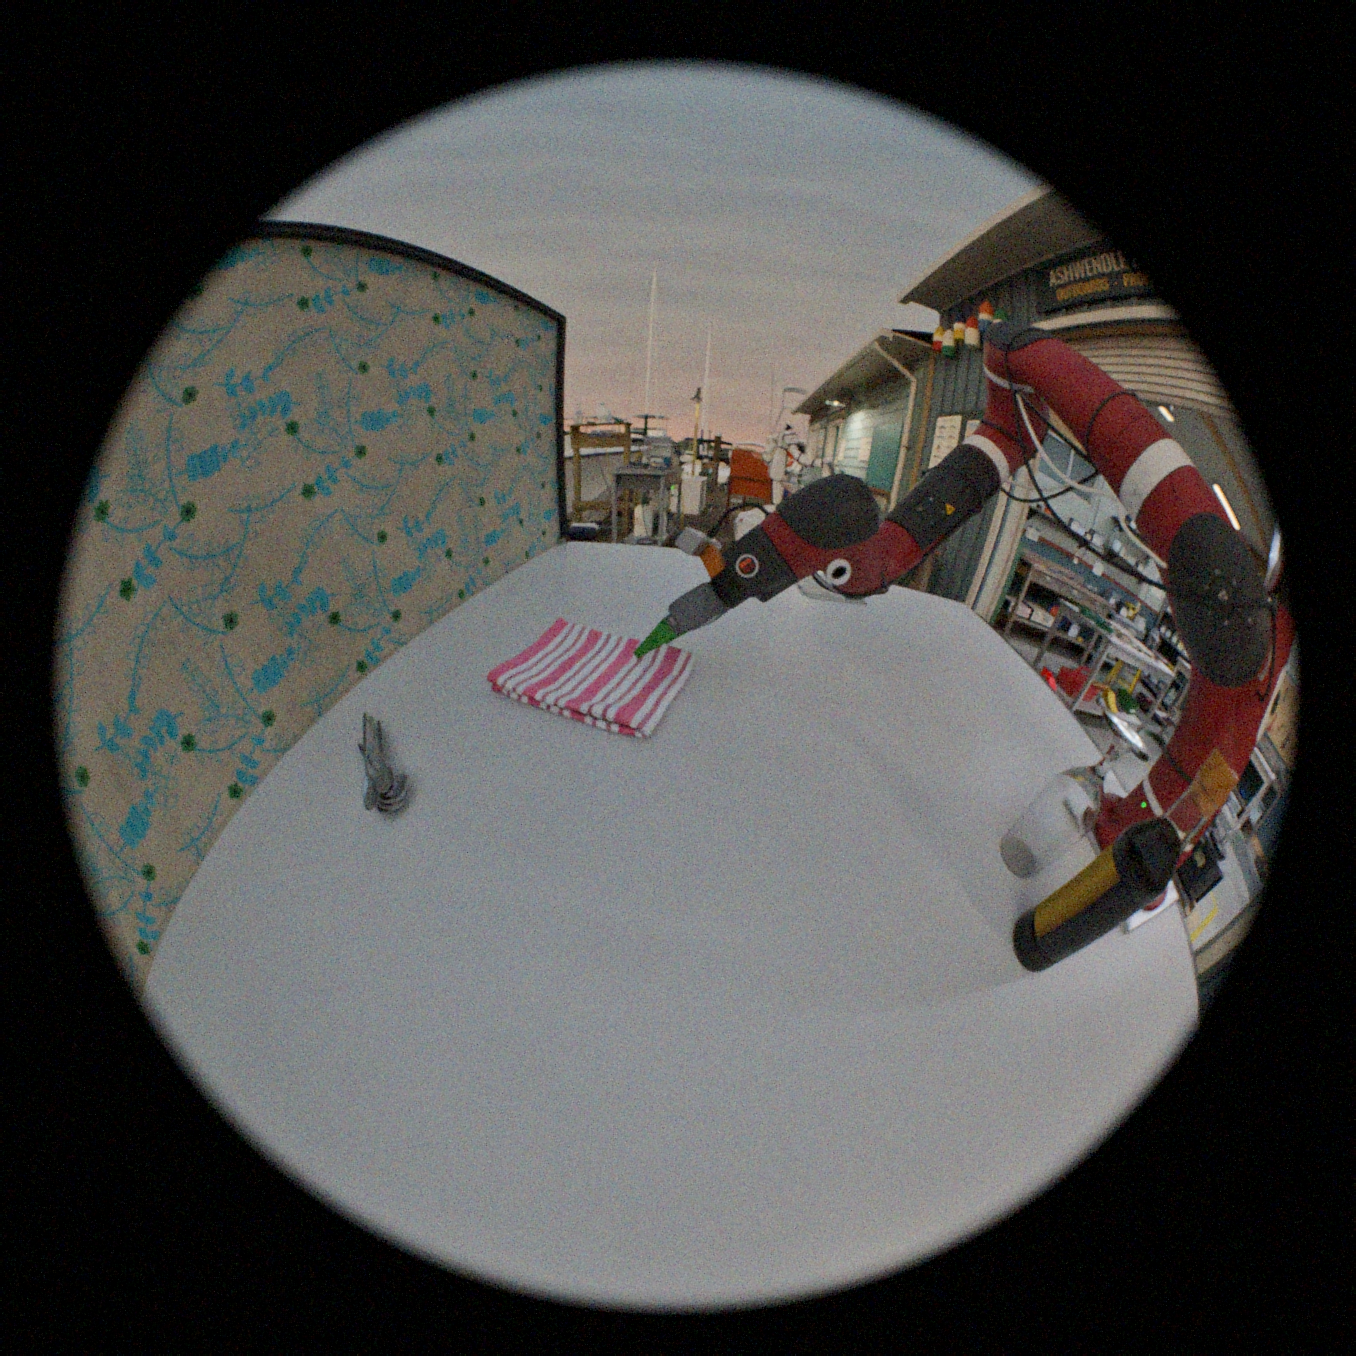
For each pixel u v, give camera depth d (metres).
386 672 0.444
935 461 2.229
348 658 0.393
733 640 0.564
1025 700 0.483
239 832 0.186
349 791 0.274
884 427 3.161
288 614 0.279
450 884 0.226
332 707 0.370
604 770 0.340
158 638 0.097
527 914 0.219
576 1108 0.113
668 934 0.219
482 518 0.644
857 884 0.248
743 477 4.440
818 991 0.181
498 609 0.622
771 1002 0.178
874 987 0.177
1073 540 2.241
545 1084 0.123
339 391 0.235
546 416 0.752
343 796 0.267
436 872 0.231
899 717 0.428
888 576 0.409
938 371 1.902
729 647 0.545
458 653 0.494
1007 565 1.695
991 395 0.273
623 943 0.211
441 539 0.544
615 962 0.199
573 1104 0.115
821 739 0.390
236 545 0.181
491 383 0.519
